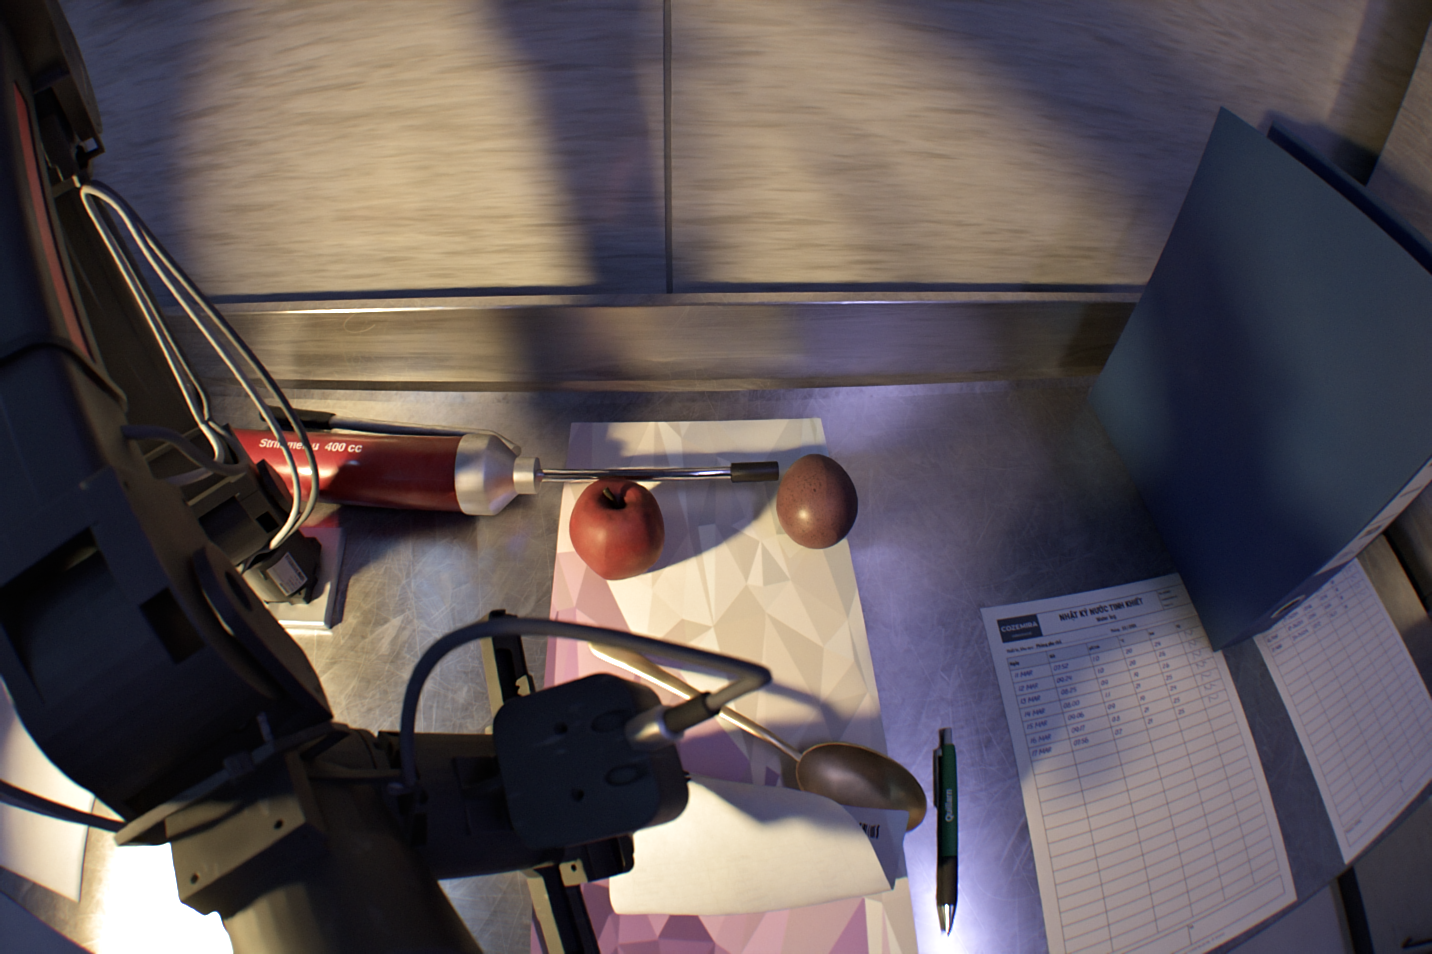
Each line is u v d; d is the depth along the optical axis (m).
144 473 0.134
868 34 0.426
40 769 0.224
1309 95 0.431
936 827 0.286
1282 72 0.420
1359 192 0.285
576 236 0.532
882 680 0.366
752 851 0.252
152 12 0.356
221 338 0.507
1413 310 0.207
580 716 0.153
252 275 0.535
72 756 0.075
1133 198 0.519
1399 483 0.210
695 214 0.523
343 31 0.398
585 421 0.540
